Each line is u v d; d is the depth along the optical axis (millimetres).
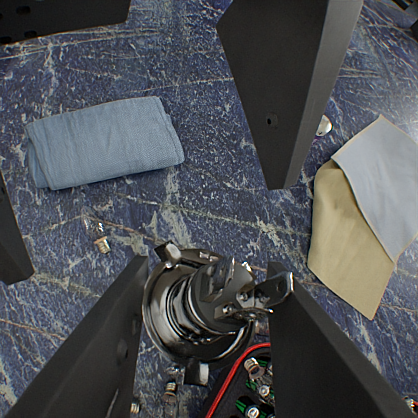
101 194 279
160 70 338
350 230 324
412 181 364
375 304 305
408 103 434
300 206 322
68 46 322
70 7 69
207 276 76
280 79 84
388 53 469
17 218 254
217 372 252
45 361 224
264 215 309
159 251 98
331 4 59
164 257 97
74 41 327
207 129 326
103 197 278
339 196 329
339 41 69
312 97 79
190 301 78
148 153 276
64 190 272
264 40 84
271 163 104
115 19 82
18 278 71
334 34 66
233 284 82
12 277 69
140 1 371
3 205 71
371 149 364
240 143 329
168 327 90
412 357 297
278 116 92
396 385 283
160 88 329
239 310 63
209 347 92
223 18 98
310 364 52
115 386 55
